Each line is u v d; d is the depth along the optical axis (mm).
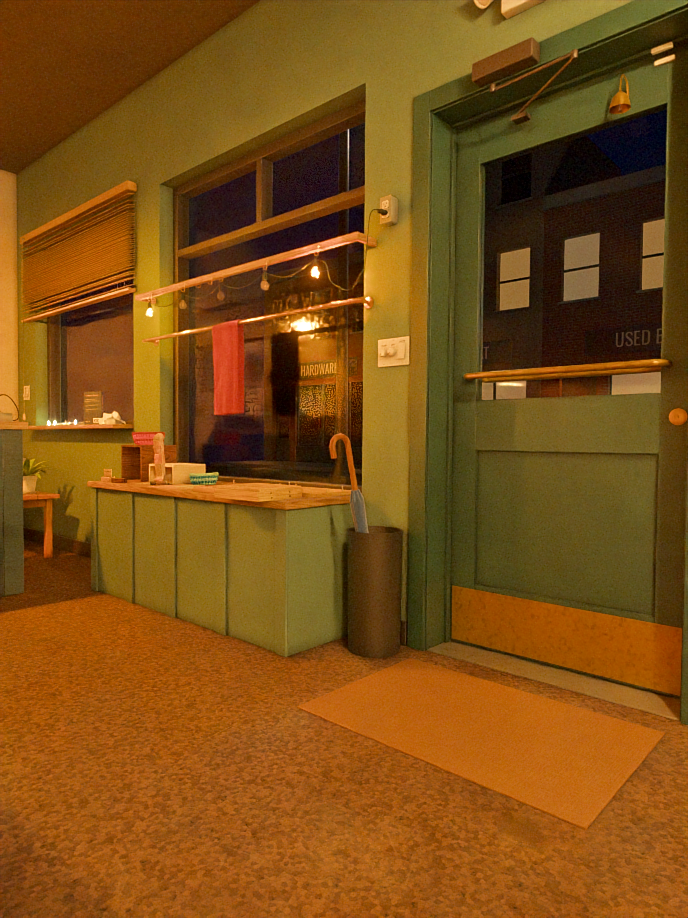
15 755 1640
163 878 1185
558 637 2278
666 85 2005
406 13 2490
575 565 2251
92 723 1827
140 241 3860
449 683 2138
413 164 2463
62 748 1679
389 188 2564
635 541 2112
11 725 1810
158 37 3363
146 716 1876
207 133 3382
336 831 1332
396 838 1310
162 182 3684
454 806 1427
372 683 2133
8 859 1235
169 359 3790
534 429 2327
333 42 2755
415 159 2457
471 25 2297
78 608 3060
